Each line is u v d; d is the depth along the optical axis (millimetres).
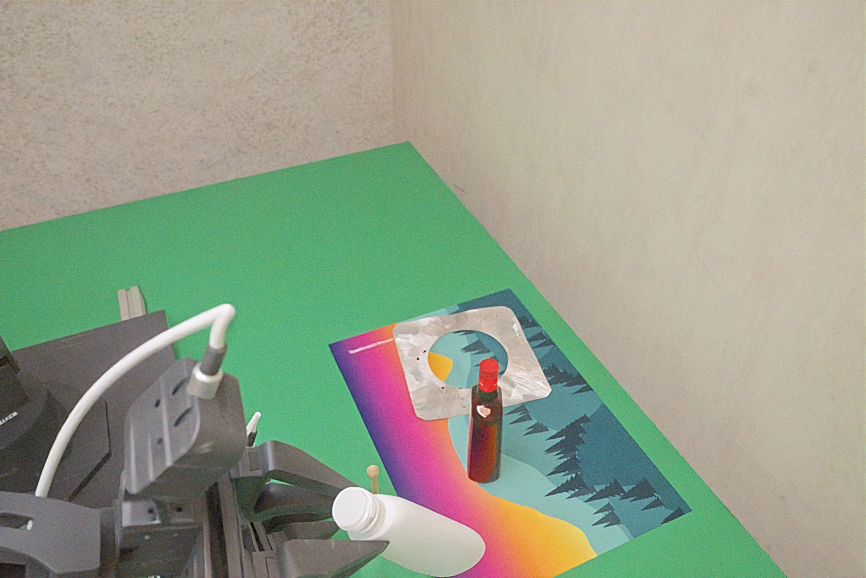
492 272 1062
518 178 1170
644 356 961
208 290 1032
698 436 894
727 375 808
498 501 755
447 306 1002
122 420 799
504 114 1154
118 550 304
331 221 1170
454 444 813
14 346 943
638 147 847
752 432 795
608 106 880
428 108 1473
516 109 1110
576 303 1101
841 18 558
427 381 885
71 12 1276
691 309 837
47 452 720
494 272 1062
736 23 657
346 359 921
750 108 669
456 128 1361
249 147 1595
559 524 733
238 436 268
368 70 1598
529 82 1049
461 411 849
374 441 817
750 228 712
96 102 1393
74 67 1336
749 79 661
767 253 700
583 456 799
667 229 838
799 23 595
